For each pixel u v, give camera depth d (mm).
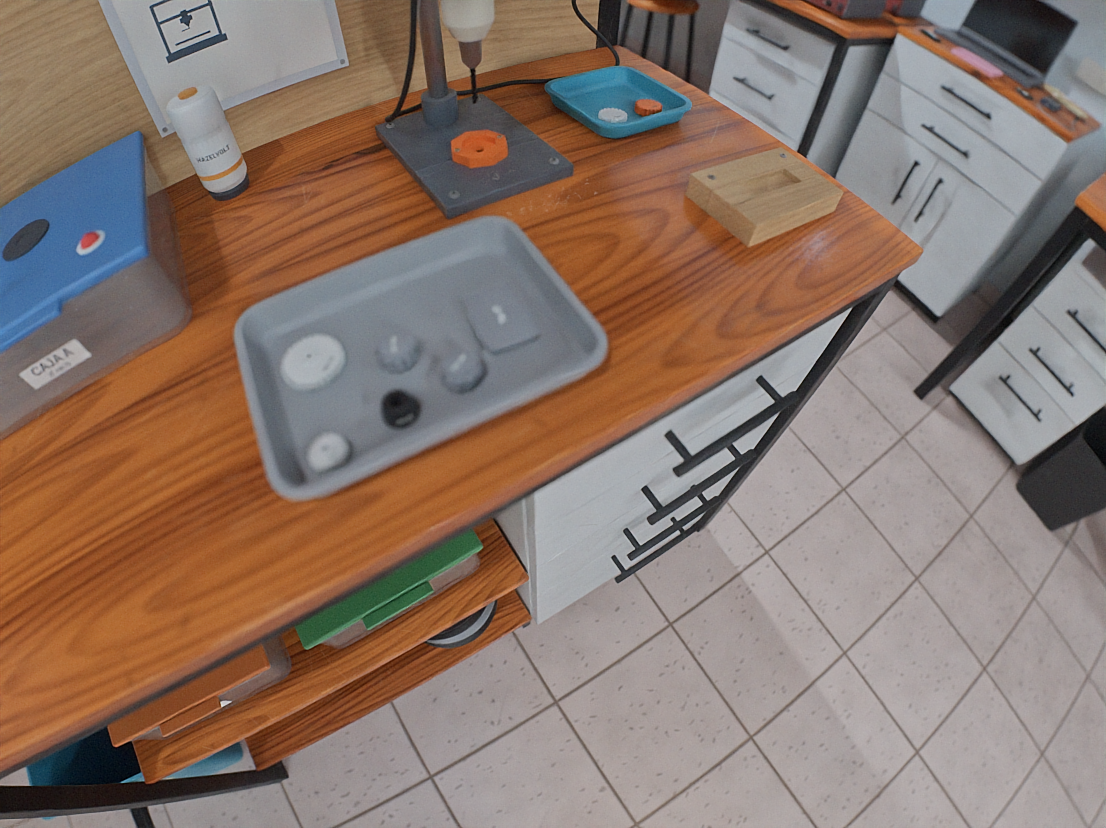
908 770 910
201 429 342
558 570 703
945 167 1216
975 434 1348
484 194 454
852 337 584
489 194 456
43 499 309
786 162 481
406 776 924
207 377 365
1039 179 990
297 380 351
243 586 288
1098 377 919
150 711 488
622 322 395
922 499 1241
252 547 301
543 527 505
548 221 455
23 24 281
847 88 1346
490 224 416
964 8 1156
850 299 436
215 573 291
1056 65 1010
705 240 448
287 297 371
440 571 594
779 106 1435
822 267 437
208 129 410
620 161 510
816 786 909
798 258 442
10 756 218
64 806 369
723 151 530
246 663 527
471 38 375
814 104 1279
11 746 220
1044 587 1104
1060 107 922
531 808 902
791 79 1342
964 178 1181
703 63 2261
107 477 320
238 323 356
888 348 1501
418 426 344
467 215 459
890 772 911
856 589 1124
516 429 346
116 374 367
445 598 667
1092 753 864
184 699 500
